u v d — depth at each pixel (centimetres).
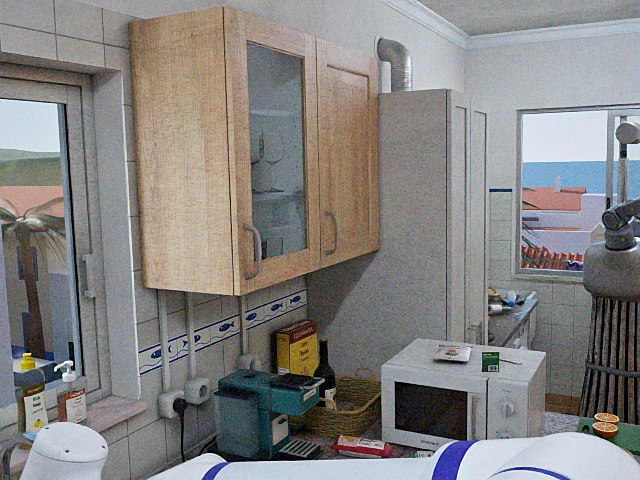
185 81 161.9
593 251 342.1
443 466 58.3
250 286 165.9
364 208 230.0
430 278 236.3
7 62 150.1
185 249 168.2
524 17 400.0
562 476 47.0
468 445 59.6
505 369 188.5
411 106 232.1
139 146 171.6
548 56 439.7
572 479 46.7
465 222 249.2
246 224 162.4
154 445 183.6
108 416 166.5
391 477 63.4
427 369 190.9
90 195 173.4
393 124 236.1
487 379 181.4
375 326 249.1
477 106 258.2
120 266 175.9
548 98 442.9
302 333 240.3
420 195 234.4
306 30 256.2
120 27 166.3
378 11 321.2
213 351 207.2
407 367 193.3
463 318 253.0
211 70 157.8
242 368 218.6
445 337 236.2
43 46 145.5
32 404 147.2
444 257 232.9
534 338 466.1
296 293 254.6
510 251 467.0
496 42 453.2
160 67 165.2
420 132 231.7
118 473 171.2
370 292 248.5
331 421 201.7
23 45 140.9
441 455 59.8
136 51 168.3
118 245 175.3
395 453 192.5
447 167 228.7
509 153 459.6
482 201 274.4
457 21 408.1
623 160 339.6
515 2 361.3
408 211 237.3
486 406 181.5
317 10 263.9
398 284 242.6
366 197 231.2
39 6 144.1
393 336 246.0
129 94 170.1
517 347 373.7
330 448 190.3
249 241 164.8
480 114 266.2
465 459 57.5
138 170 172.8
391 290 244.2
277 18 236.5
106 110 171.6
